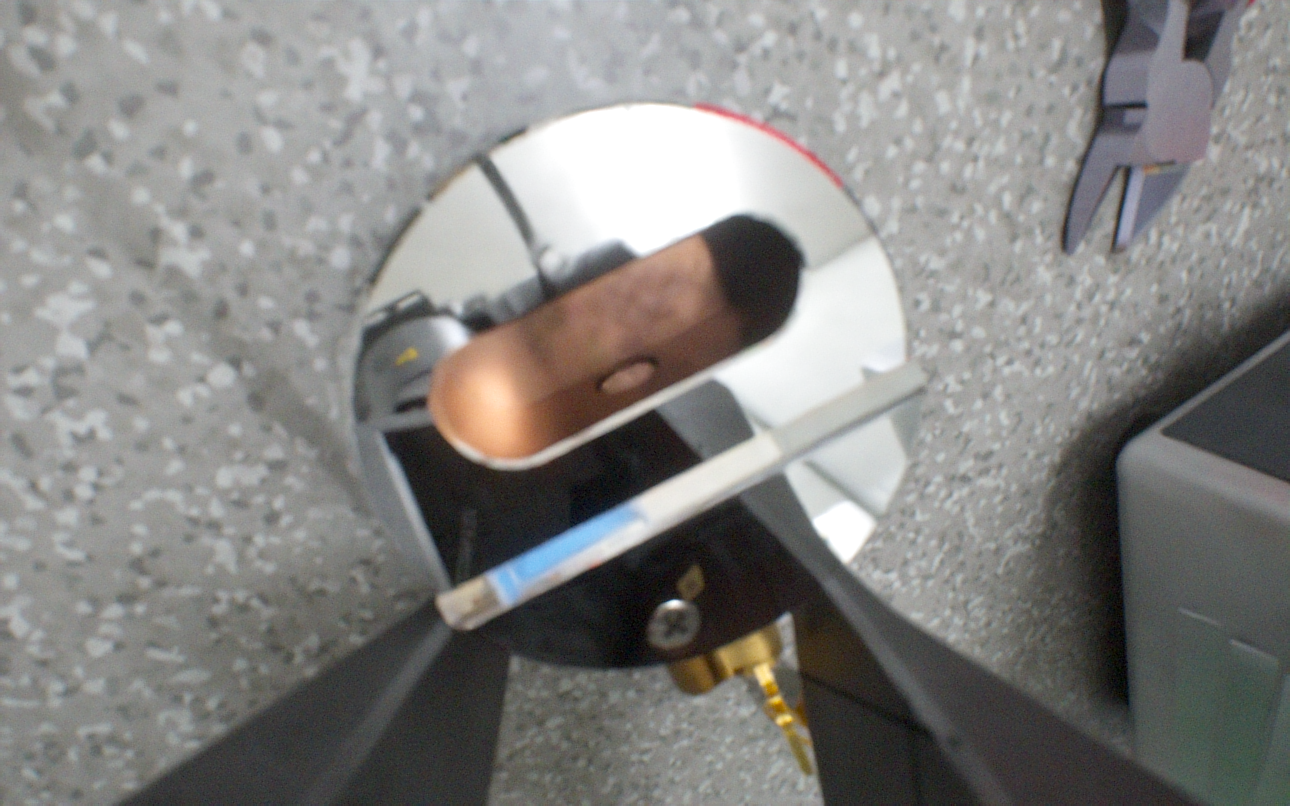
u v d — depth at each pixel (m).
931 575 0.156
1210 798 0.171
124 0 0.069
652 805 0.158
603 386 0.085
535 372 0.088
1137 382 0.152
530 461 0.072
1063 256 0.128
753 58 0.093
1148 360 0.150
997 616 0.173
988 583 0.165
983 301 0.126
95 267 0.078
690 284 0.089
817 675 0.085
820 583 0.083
